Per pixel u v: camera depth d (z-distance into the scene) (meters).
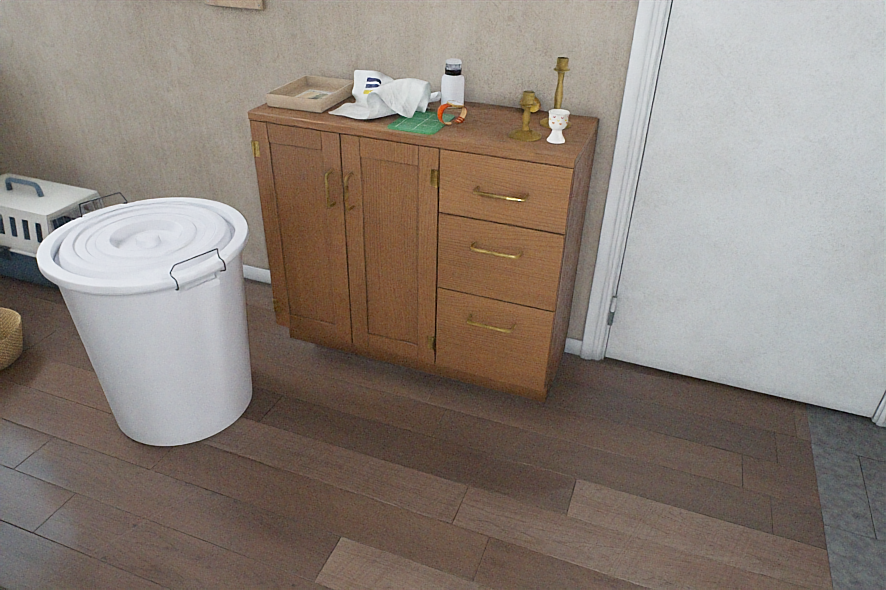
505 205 1.653
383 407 1.968
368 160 1.737
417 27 1.866
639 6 1.629
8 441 1.814
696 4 1.598
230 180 2.382
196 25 2.116
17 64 2.471
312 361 2.150
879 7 1.476
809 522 1.644
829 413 1.994
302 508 1.643
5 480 1.697
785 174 1.716
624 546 1.571
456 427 1.904
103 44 2.284
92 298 1.523
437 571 1.501
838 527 1.635
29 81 2.492
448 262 1.799
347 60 1.991
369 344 2.055
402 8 1.854
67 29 2.307
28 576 1.466
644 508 1.669
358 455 1.801
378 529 1.595
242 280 1.780
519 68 1.822
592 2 1.675
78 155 2.593
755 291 1.898
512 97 1.868
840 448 1.869
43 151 2.652
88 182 2.648
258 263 2.536
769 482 1.753
